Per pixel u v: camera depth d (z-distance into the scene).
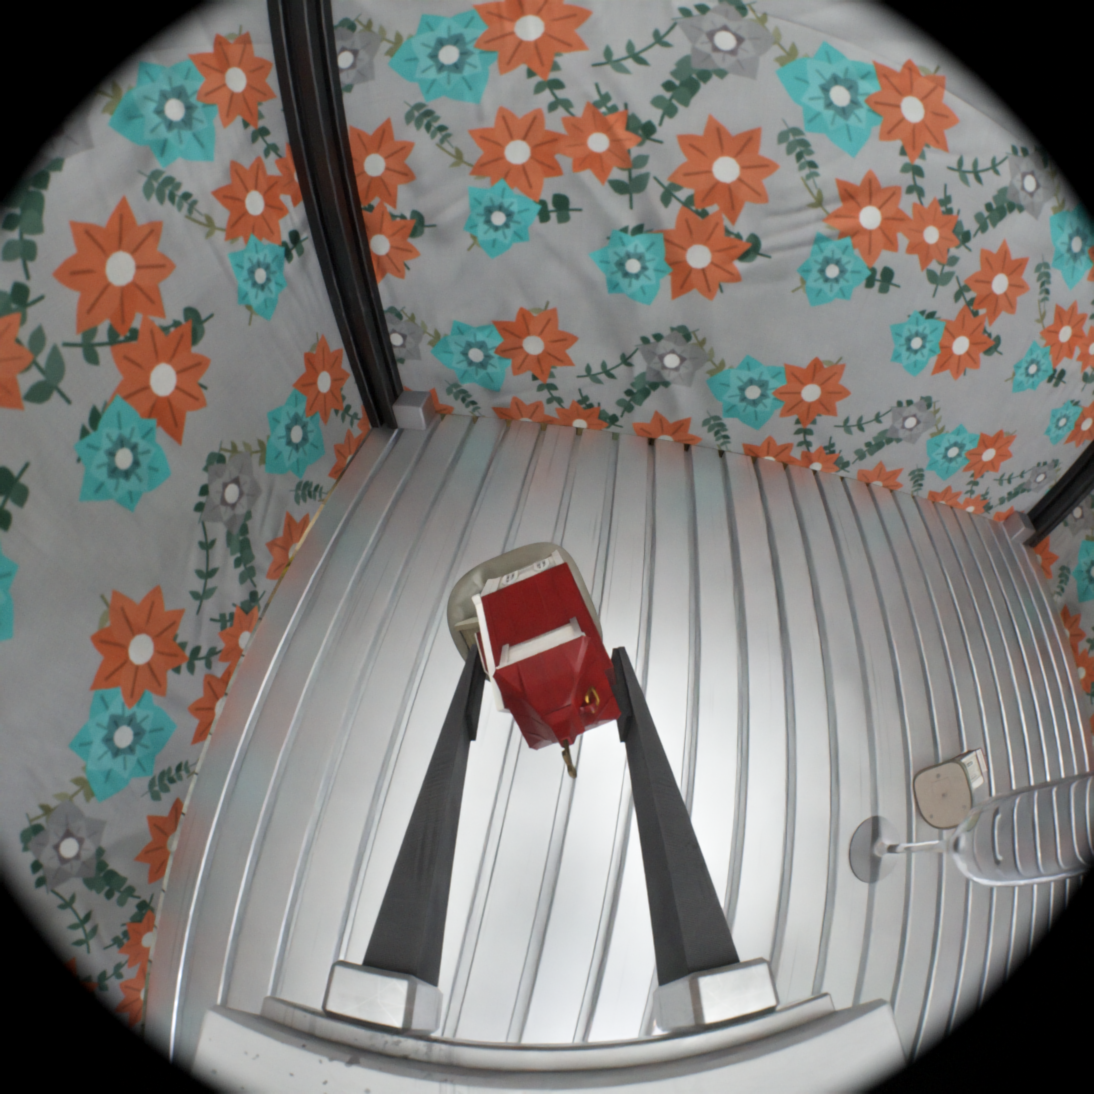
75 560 0.151
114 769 0.167
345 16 0.138
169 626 0.232
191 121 0.123
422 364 0.452
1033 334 0.209
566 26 0.154
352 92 0.202
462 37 0.166
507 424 1.115
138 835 0.173
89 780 0.144
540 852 0.236
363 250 0.327
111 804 0.157
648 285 0.333
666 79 0.180
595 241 0.309
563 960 0.189
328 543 0.390
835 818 0.236
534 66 0.186
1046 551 0.351
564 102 0.210
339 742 0.283
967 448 0.351
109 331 0.144
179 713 0.238
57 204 0.073
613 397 0.446
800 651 0.319
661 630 0.336
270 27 0.117
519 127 0.232
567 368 0.427
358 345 0.405
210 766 0.252
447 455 0.462
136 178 0.113
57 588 0.138
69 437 0.136
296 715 0.289
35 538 0.121
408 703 0.311
